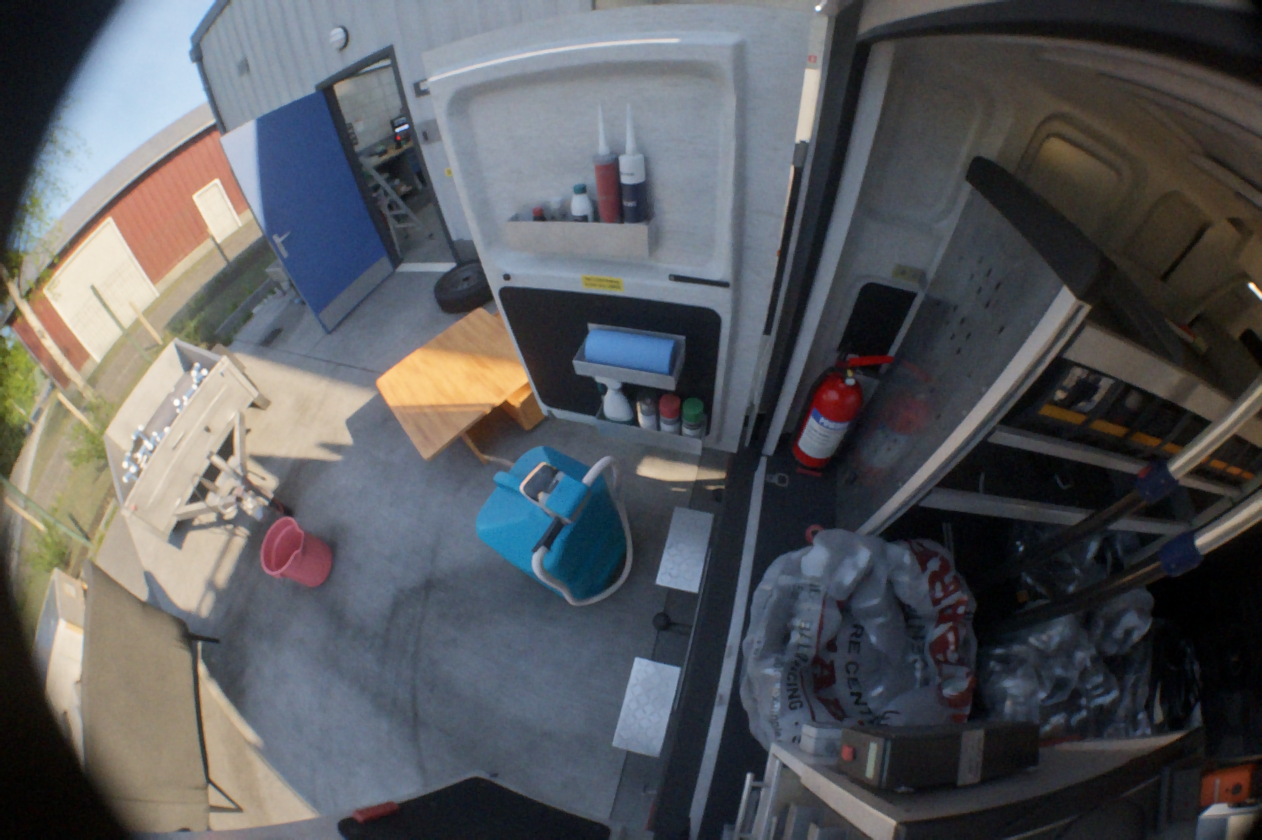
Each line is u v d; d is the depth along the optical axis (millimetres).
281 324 2862
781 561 1020
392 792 850
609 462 1094
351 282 2763
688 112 573
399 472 1846
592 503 1120
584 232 759
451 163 667
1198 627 511
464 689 1213
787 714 660
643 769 1081
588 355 937
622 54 470
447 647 1316
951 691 682
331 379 2307
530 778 1017
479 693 1213
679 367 958
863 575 826
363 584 1431
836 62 526
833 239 687
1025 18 68
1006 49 314
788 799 456
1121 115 282
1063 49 230
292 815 583
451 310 2697
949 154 566
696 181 682
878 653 890
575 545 1103
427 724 1087
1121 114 280
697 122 586
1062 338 358
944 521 1183
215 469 1705
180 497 1049
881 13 269
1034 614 620
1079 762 224
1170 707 393
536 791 985
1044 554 655
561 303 952
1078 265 300
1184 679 405
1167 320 477
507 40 471
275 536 1271
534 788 992
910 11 194
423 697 1158
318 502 1675
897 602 880
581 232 760
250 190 1466
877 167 641
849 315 979
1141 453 461
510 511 1122
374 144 4041
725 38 437
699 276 843
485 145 669
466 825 392
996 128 467
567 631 1418
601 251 791
